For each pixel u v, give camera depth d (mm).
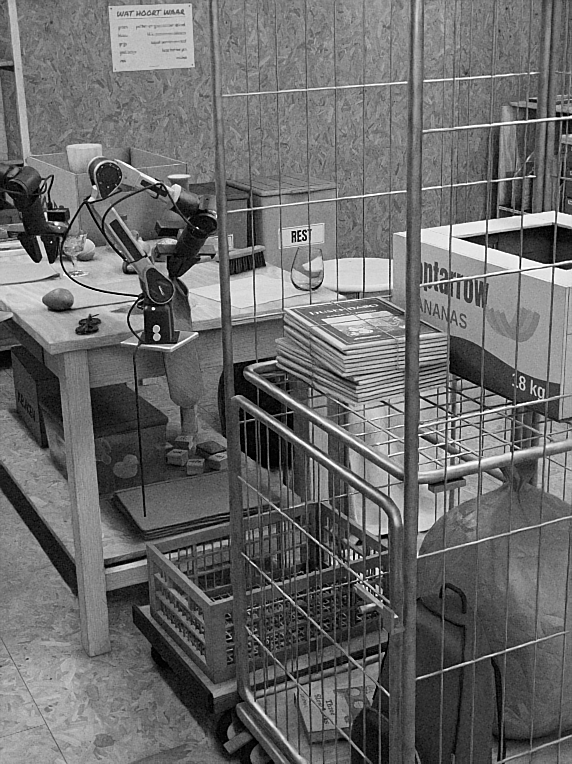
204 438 3926
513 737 2425
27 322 2952
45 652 3140
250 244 5820
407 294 1689
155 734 2788
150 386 4445
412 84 1593
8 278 3371
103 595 3076
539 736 2431
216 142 2216
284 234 5713
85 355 2868
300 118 6166
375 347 2094
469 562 2398
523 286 2017
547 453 1918
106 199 2597
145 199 3812
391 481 3698
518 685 2364
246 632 2529
